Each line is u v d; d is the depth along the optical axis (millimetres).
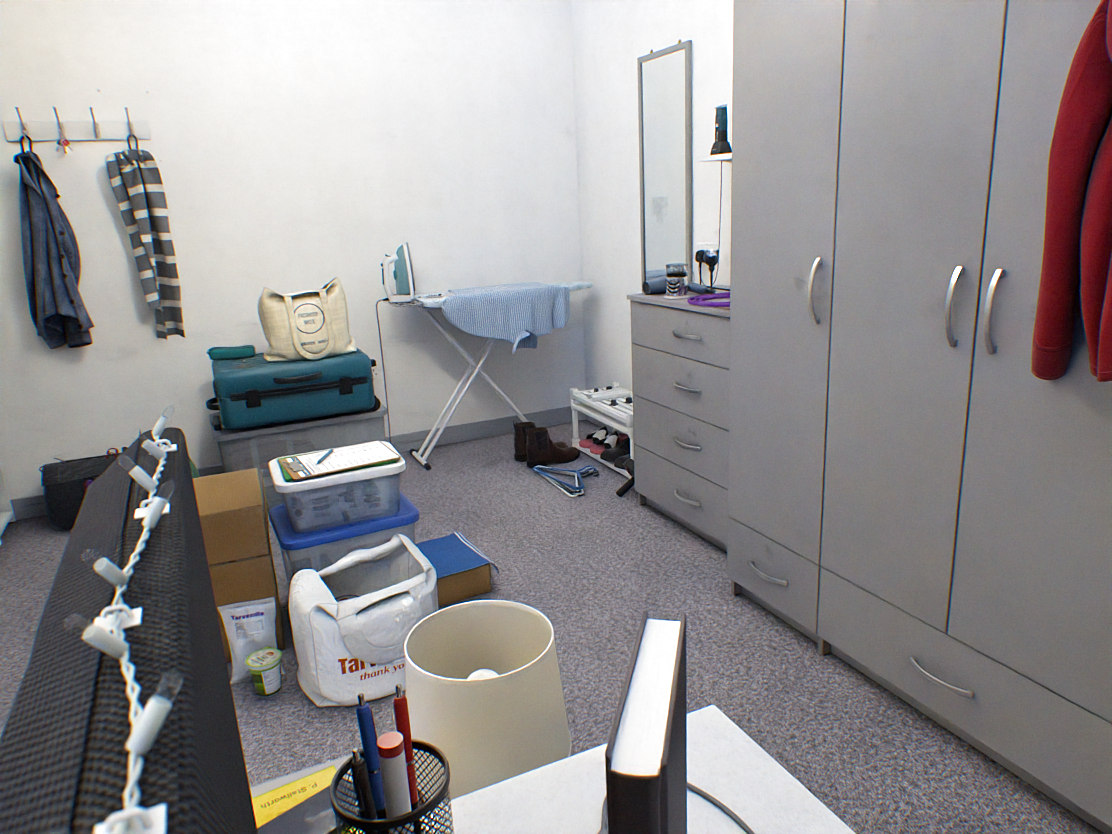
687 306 2680
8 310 3291
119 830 171
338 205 3754
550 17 3984
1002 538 1578
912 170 1634
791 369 2067
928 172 1600
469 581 2566
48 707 234
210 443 3750
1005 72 1423
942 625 1749
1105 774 1460
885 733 1848
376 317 3951
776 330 2096
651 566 2737
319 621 1973
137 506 366
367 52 3657
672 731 396
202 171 3480
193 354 3631
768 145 2013
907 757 1768
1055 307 1312
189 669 241
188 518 376
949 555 1702
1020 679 1591
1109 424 1355
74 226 3323
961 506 1654
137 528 340
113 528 350
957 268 1564
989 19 1435
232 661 2178
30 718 236
